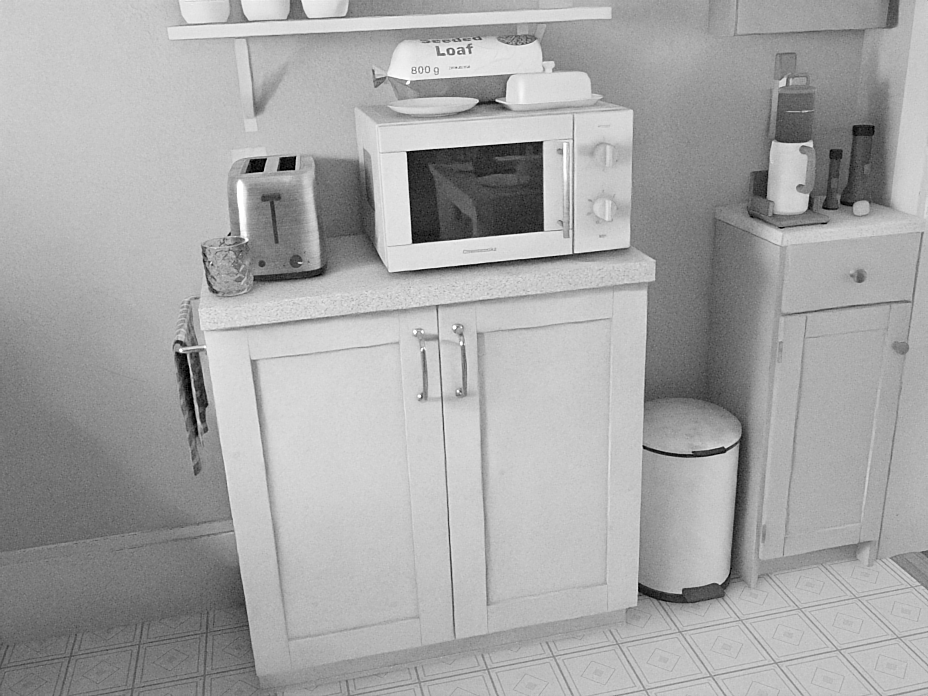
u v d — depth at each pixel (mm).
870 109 2103
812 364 1990
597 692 1887
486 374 1719
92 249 1867
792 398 2002
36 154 1782
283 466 1689
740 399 2128
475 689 1909
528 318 1691
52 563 2060
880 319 1984
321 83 1858
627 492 1876
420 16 1665
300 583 1782
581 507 1872
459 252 1636
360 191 1952
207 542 2130
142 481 2063
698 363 2294
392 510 1773
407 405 1695
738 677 1911
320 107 1874
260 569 1742
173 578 2142
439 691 1908
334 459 1707
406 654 1968
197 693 1932
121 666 2022
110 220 1856
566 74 1662
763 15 1893
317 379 1645
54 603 2095
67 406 1966
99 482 2041
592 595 1947
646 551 2142
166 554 2117
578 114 1600
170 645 2082
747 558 2187
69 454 2003
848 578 2215
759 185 1985
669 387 2298
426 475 1755
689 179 2117
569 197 1604
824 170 2189
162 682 1968
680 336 2255
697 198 2138
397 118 1623
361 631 1844
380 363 1663
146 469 2056
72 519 2056
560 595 1928
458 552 1832
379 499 1758
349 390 1667
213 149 1854
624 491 1874
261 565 1740
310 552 1764
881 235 1916
